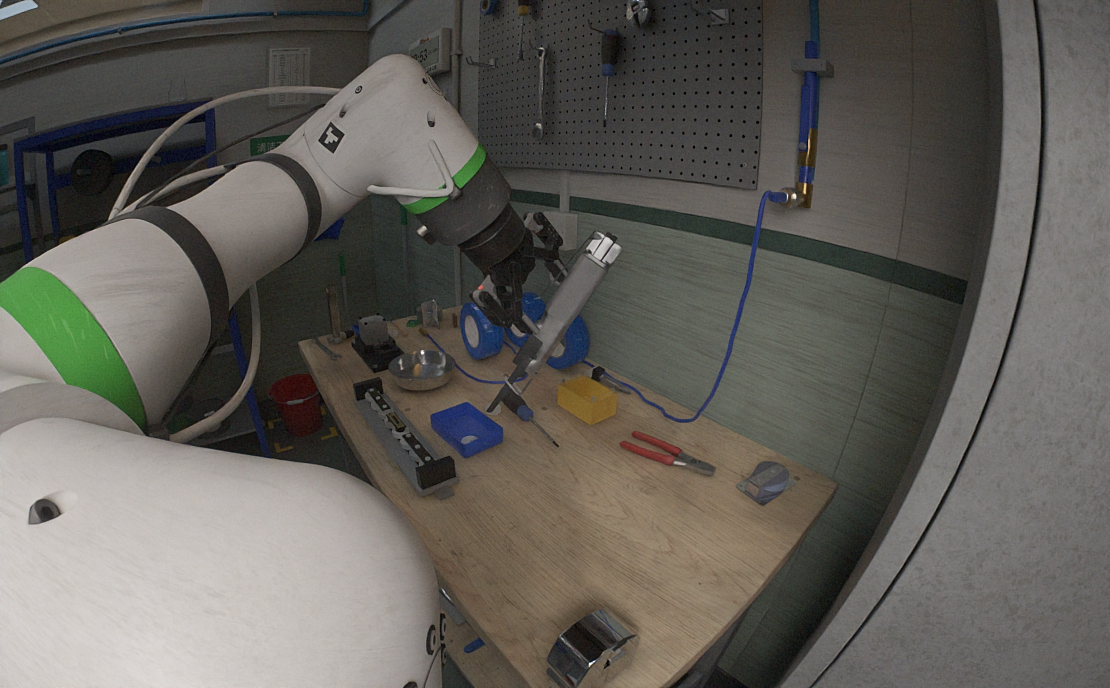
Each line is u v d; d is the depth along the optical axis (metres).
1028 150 0.128
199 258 0.227
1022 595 0.139
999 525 0.161
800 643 0.760
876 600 0.232
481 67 1.237
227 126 1.741
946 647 0.181
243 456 0.085
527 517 0.627
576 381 0.925
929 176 0.476
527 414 0.859
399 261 2.120
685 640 0.424
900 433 0.578
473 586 0.505
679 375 0.944
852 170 0.573
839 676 0.254
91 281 0.148
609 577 0.522
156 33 1.333
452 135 0.402
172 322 0.195
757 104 0.650
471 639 0.972
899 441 0.580
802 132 0.580
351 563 0.065
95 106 1.270
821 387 0.689
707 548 0.559
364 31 1.983
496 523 0.613
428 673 0.071
